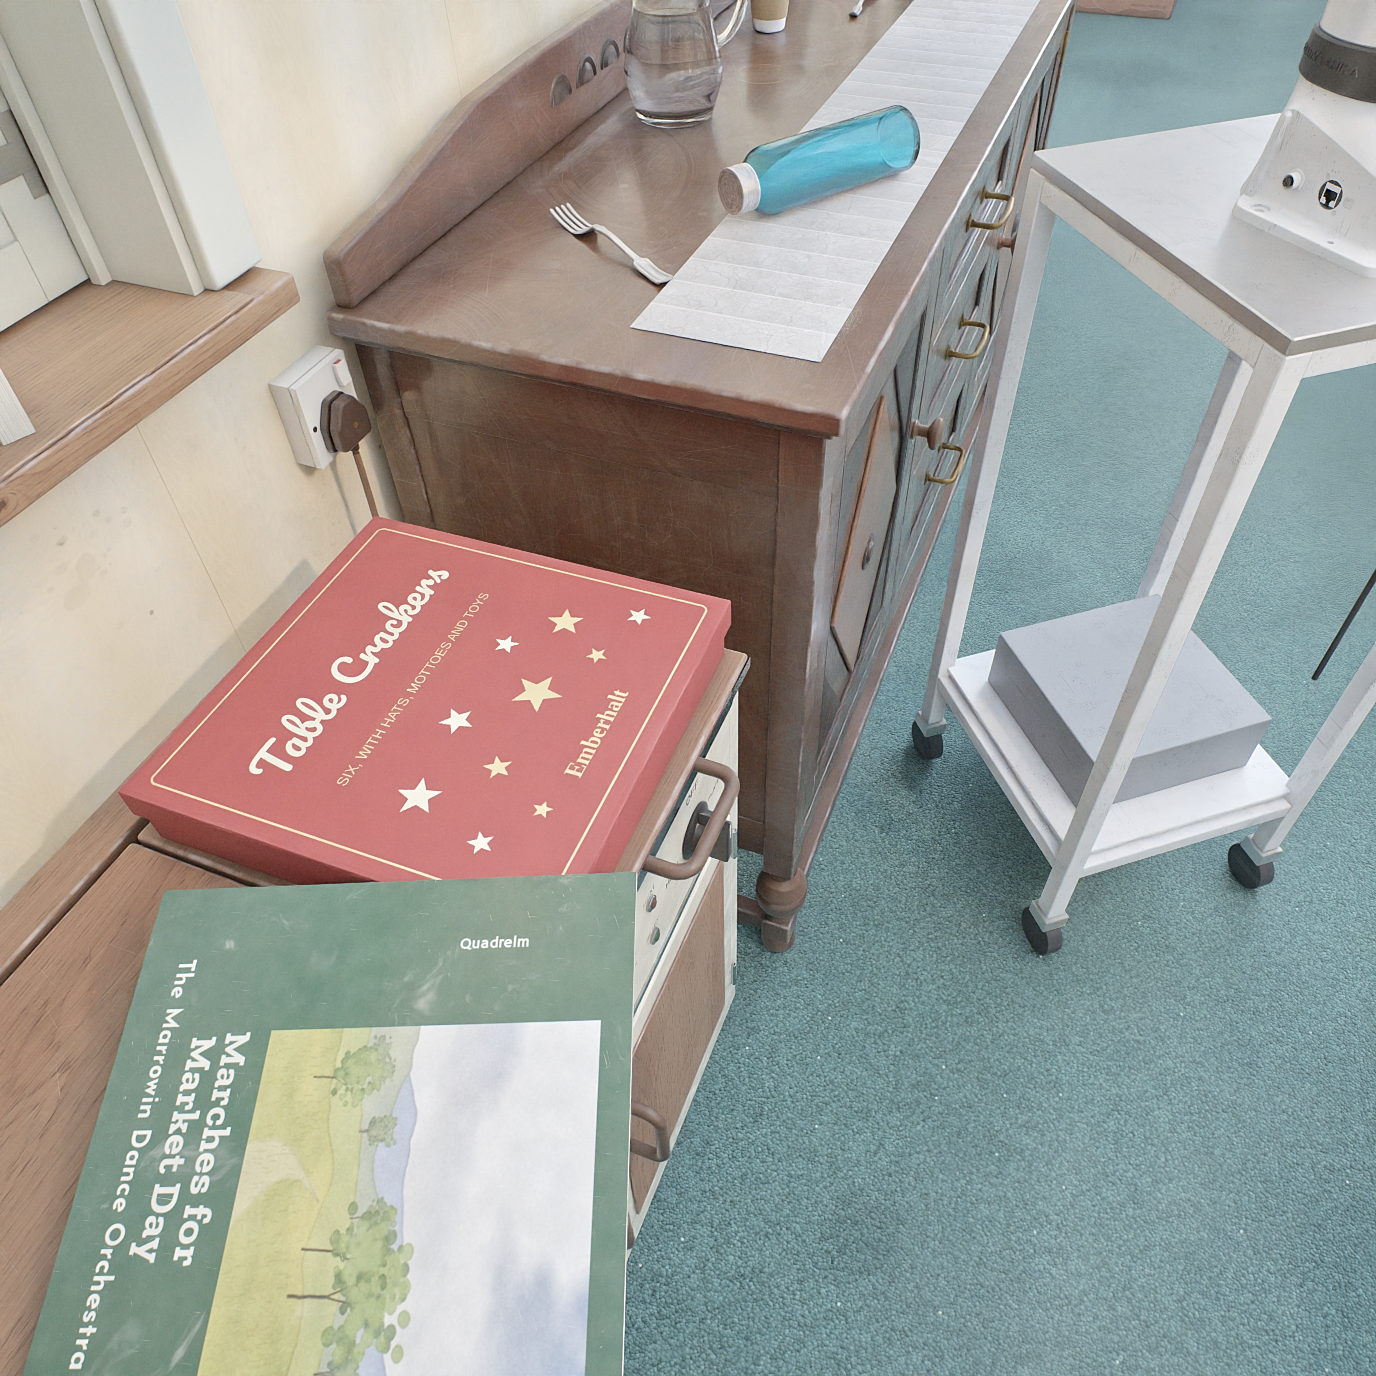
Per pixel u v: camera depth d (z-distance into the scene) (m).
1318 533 2.141
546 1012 0.632
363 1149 0.597
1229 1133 1.345
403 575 0.899
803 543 0.972
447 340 0.929
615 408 0.947
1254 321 0.850
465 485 1.095
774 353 0.894
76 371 0.778
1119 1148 1.336
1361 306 0.848
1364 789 1.706
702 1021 1.176
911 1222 1.282
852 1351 1.192
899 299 0.955
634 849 0.776
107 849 0.786
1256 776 1.455
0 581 0.759
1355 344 0.844
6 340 0.811
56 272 0.843
